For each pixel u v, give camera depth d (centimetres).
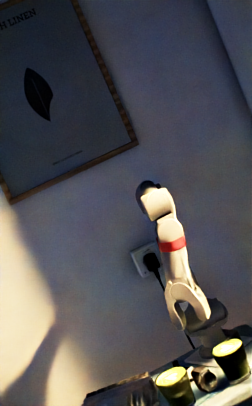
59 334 252.3
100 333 255.3
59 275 250.1
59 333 252.3
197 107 253.9
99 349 255.9
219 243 260.9
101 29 244.1
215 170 257.7
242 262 263.5
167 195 216.9
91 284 252.8
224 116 256.3
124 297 255.8
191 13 249.9
